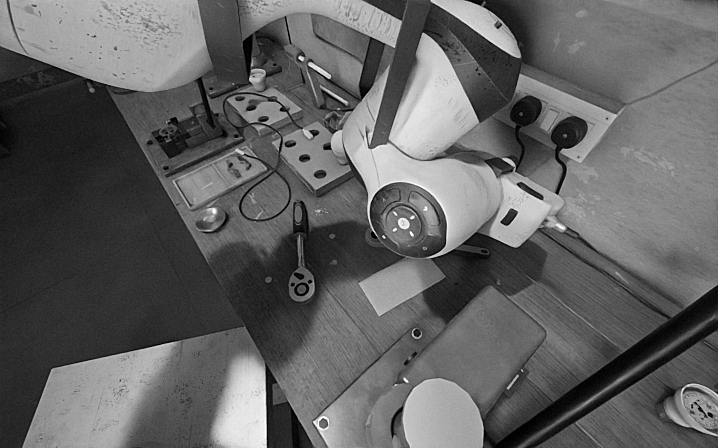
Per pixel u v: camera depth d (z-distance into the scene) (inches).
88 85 36.66
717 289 4.95
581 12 16.96
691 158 16.61
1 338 51.83
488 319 8.46
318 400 17.91
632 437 16.58
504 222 13.05
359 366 18.99
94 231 65.22
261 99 35.54
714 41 13.83
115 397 20.30
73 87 101.82
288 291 22.11
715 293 4.94
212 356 21.76
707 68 14.43
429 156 11.09
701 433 16.63
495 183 12.02
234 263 23.61
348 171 27.97
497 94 8.87
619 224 21.55
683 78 15.22
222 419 19.44
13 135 86.36
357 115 11.29
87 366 21.51
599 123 17.70
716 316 4.88
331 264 23.40
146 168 76.98
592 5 16.44
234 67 7.44
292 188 28.34
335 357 19.33
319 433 16.46
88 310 54.56
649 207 19.49
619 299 21.29
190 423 19.34
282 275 22.90
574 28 17.59
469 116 9.60
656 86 16.17
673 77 15.48
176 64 6.96
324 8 7.00
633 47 16.06
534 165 24.31
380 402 7.30
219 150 31.33
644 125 17.45
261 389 20.43
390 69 8.30
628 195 20.08
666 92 15.99
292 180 28.97
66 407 20.01
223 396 20.22
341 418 16.83
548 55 19.36
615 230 22.00
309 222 25.89
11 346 50.99
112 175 75.66
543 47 19.34
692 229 18.31
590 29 17.05
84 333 52.08
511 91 9.22
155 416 19.61
